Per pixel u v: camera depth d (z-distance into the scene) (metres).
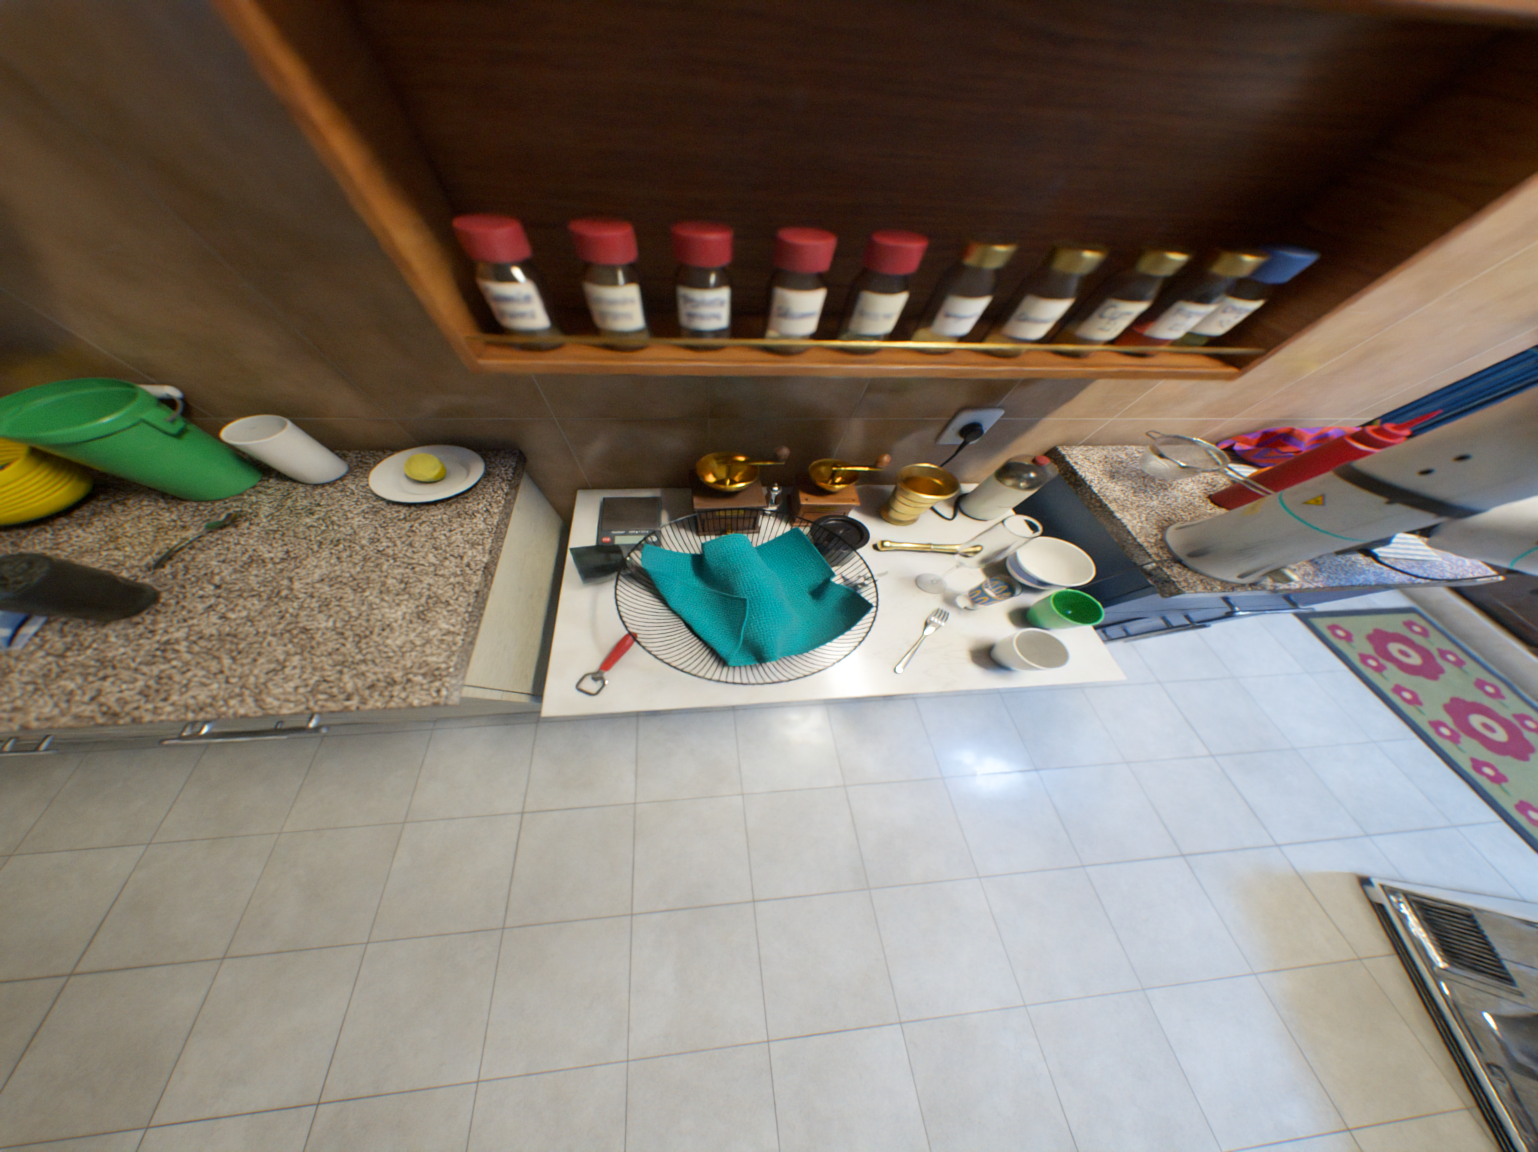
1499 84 0.282
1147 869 1.056
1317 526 0.454
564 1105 0.783
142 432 0.440
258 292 0.394
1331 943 0.988
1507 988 0.847
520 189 0.327
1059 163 0.333
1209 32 0.271
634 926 0.938
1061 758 1.205
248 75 0.267
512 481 0.596
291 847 0.987
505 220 0.291
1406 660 1.463
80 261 0.360
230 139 0.294
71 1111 0.748
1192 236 0.394
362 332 0.439
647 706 0.526
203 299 0.396
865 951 0.934
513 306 0.326
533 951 0.904
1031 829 1.094
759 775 1.135
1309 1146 0.803
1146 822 1.119
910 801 1.118
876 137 0.311
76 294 0.385
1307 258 0.348
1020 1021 0.882
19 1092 0.757
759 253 0.384
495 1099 0.782
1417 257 0.321
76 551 0.483
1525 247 0.430
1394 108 0.314
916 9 0.255
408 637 0.443
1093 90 0.294
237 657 0.421
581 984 0.879
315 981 0.860
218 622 0.442
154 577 0.469
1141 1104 0.823
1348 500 0.426
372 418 0.556
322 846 0.992
